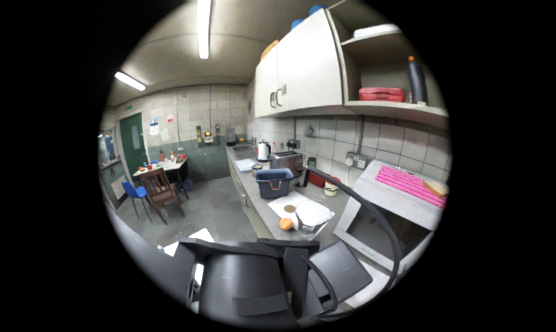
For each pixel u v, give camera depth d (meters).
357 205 0.230
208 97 1.908
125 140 0.859
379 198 0.172
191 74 1.177
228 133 2.039
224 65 1.226
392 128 0.323
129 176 1.003
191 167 2.070
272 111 0.820
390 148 0.350
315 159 0.793
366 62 0.296
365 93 0.280
